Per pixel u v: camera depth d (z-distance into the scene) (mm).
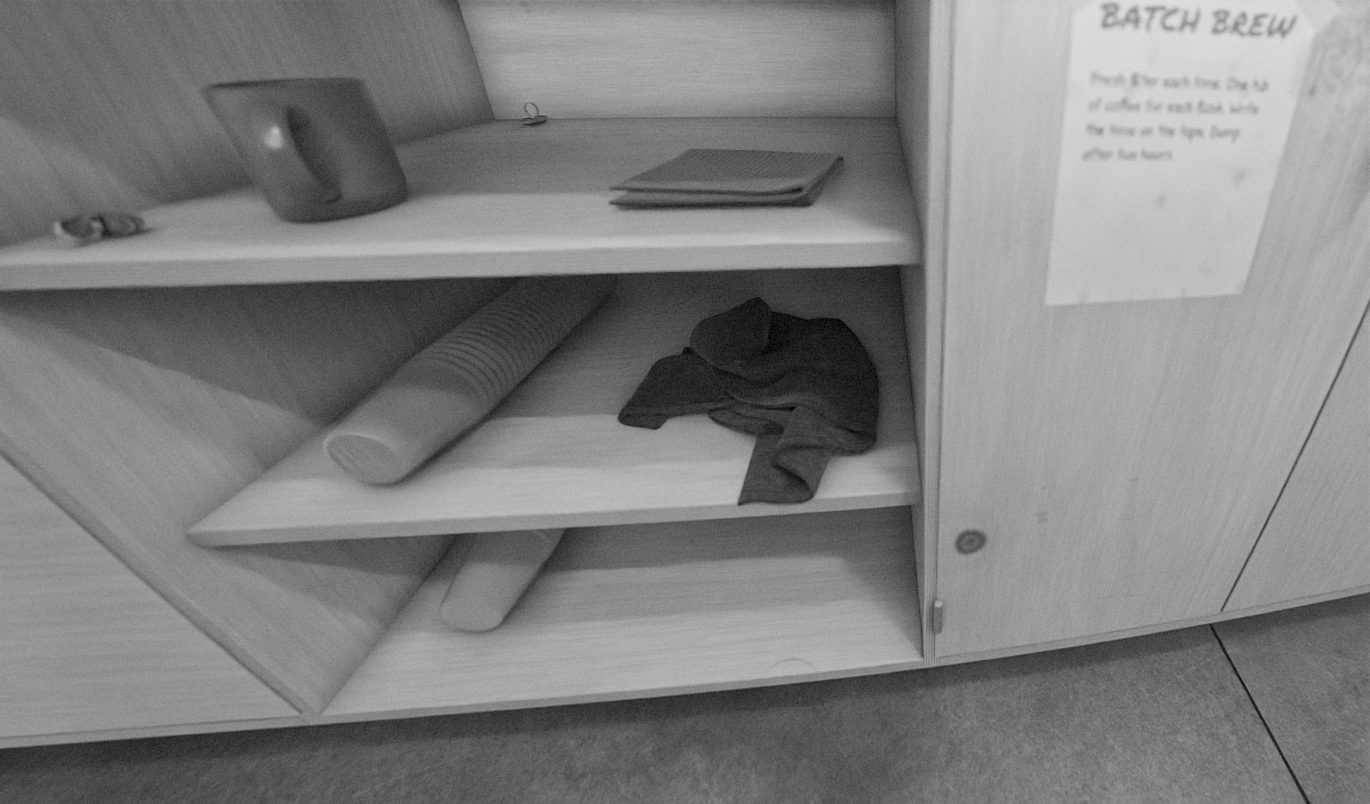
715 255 328
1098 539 478
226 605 386
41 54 298
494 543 549
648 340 643
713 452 480
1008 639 539
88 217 288
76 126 314
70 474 306
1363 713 592
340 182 333
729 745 547
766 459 464
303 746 509
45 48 299
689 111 765
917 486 457
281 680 420
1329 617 702
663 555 631
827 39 749
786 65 757
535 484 432
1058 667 640
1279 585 579
